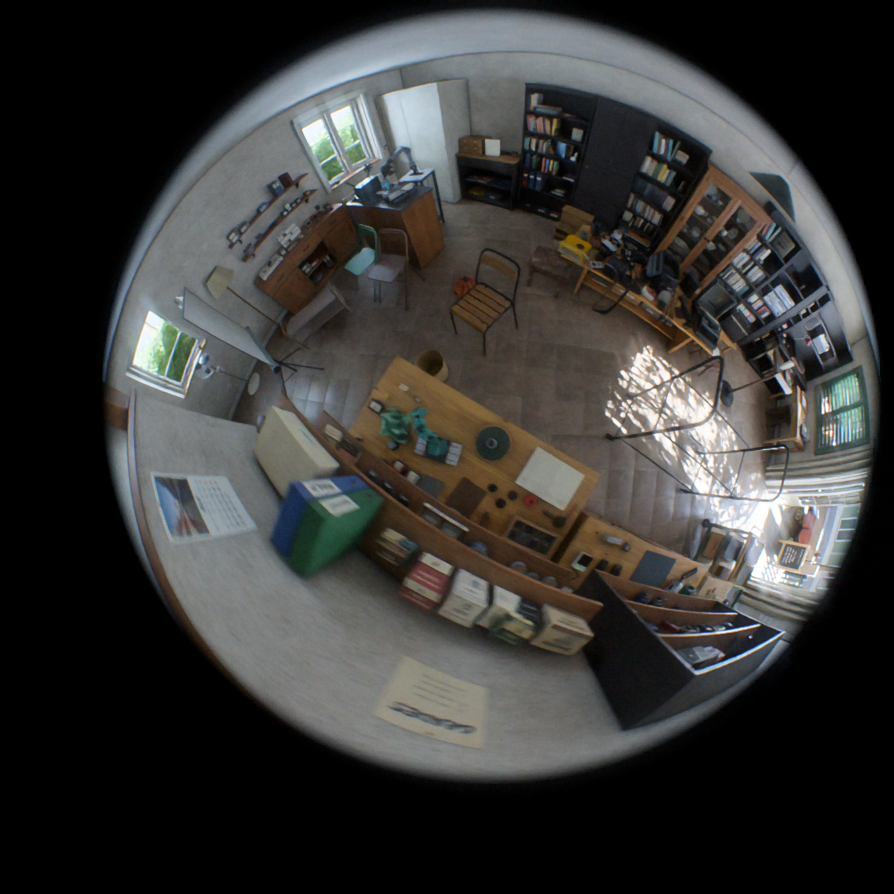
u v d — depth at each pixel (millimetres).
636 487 1931
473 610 407
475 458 1289
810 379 1222
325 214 1936
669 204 1554
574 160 1744
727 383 2130
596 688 245
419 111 1342
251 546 258
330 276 2629
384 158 2167
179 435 232
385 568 542
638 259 1894
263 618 132
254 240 1409
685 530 1767
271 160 815
